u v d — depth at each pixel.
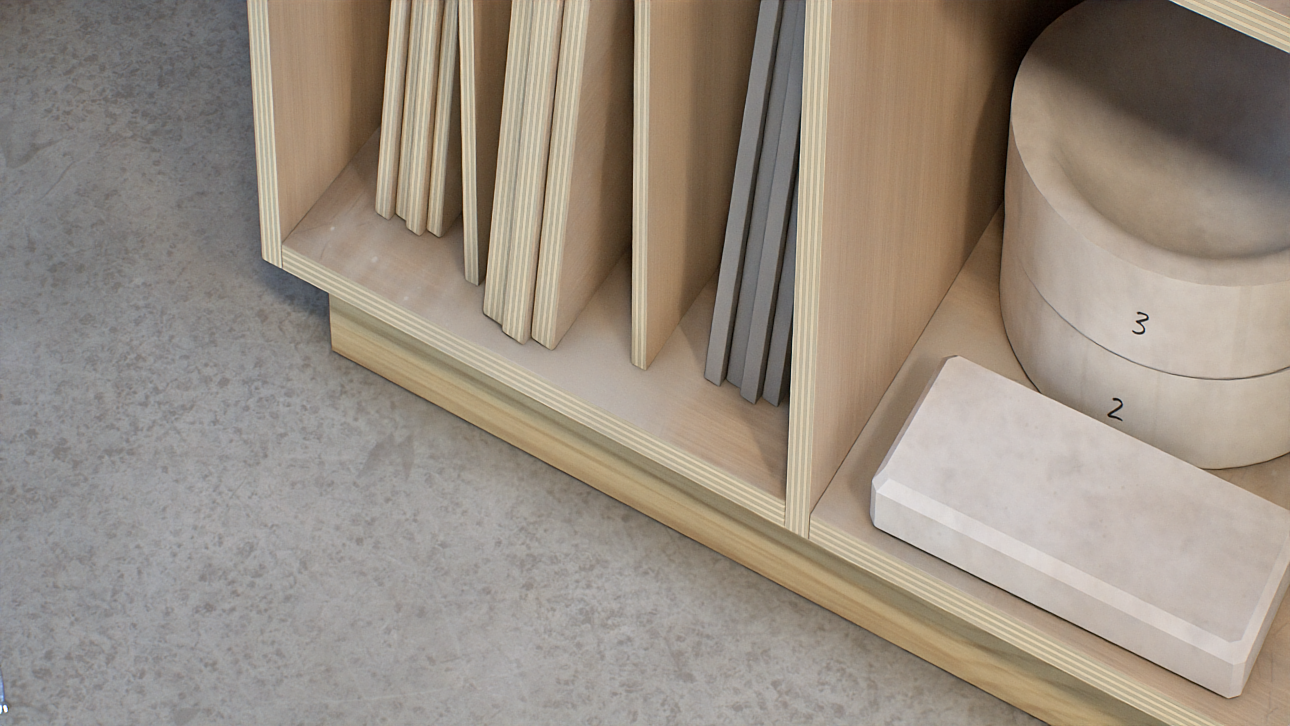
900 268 2.084
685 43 2.047
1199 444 2.062
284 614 2.140
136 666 2.107
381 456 2.238
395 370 2.277
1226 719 1.939
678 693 2.102
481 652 2.122
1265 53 2.162
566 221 2.077
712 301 2.173
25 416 2.257
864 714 2.093
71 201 2.407
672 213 2.099
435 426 2.259
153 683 2.098
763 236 2.046
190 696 2.091
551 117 2.043
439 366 2.250
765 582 2.168
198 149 2.448
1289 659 1.971
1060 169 2.062
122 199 2.409
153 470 2.225
